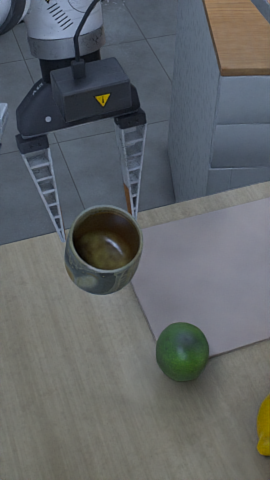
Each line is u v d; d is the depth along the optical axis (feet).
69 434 3.180
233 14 6.091
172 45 10.175
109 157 8.569
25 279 3.731
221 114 5.807
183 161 7.523
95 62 2.693
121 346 3.496
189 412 3.285
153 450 3.154
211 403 3.321
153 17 10.621
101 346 3.490
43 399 3.285
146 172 8.436
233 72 5.598
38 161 2.920
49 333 3.521
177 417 3.265
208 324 3.595
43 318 3.577
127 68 9.756
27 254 3.841
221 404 3.321
